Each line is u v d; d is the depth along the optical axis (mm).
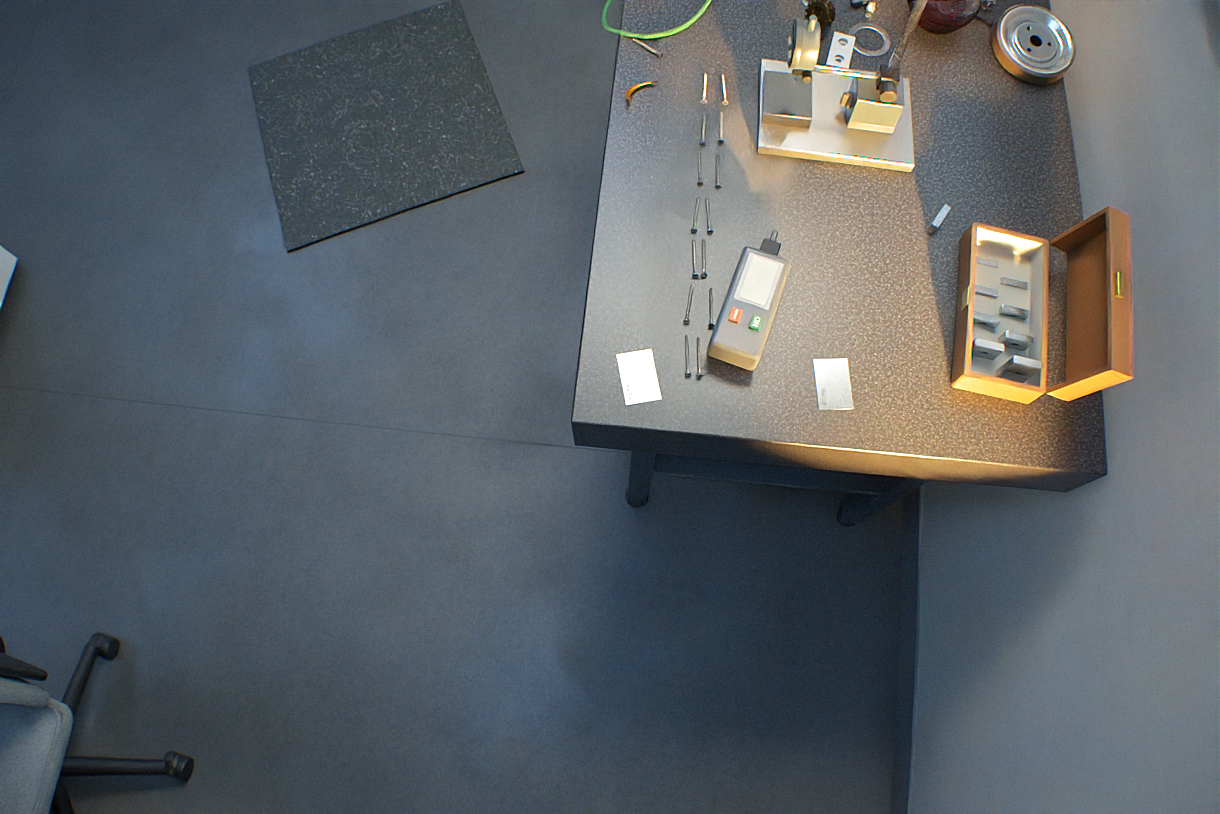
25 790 1151
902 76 982
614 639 1680
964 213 1006
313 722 1625
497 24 2126
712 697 1647
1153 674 827
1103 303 871
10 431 1798
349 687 1647
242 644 1668
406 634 1680
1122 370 805
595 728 1629
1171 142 873
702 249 982
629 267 980
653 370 942
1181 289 848
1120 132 989
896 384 940
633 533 1743
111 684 1637
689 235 993
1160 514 855
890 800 1586
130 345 1861
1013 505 1241
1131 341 818
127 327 1874
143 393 1827
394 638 1677
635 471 1467
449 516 1751
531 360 1852
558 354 1856
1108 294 830
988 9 1098
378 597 1701
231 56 2105
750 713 1638
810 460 976
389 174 1979
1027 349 947
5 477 1766
